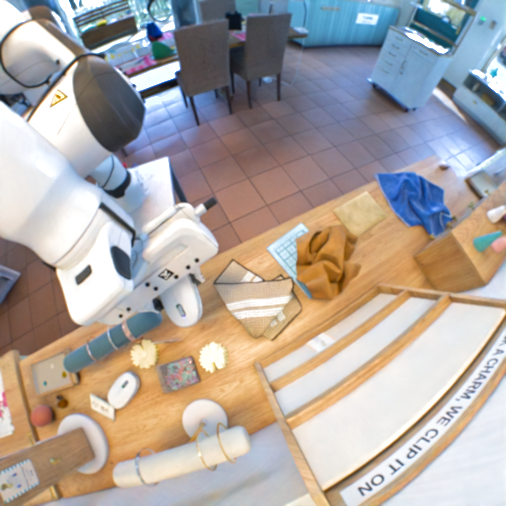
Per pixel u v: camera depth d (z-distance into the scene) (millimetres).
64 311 1396
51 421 408
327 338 474
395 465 152
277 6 3089
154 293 275
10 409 400
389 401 231
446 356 238
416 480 128
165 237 225
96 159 189
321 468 187
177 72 1782
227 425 437
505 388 146
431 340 284
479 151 2193
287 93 2347
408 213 645
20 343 1274
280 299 525
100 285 149
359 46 3212
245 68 1758
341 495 151
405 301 435
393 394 237
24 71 158
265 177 1832
